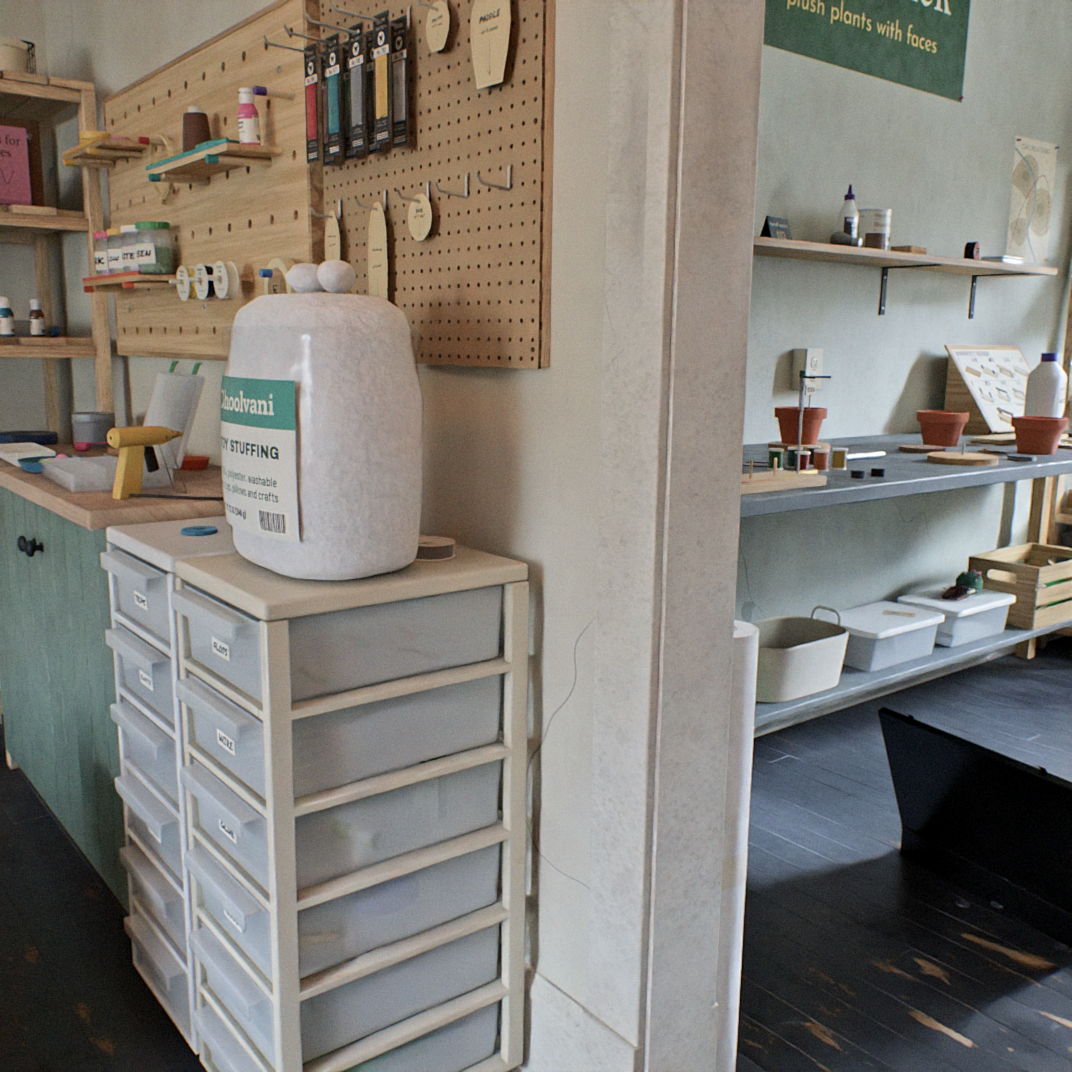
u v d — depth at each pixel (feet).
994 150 11.245
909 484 7.031
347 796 4.370
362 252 5.747
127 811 5.818
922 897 7.204
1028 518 12.941
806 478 6.582
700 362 4.183
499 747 4.887
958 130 10.785
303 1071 4.510
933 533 11.667
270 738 4.111
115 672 5.697
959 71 10.634
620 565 4.373
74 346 8.938
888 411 10.788
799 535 10.199
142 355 8.594
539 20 4.399
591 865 4.737
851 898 7.178
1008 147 11.402
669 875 4.552
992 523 12.425
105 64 8.962
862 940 6.672
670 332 4.082
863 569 10.947
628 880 4.544
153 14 7.983
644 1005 4.609
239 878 4.528
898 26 9.929
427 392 5.511
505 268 4.757
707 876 4.715
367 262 5.716
